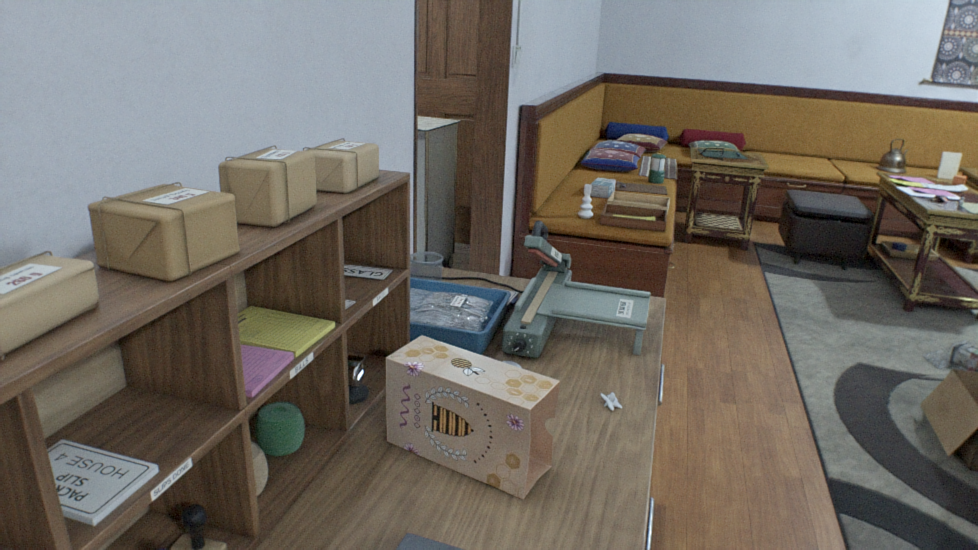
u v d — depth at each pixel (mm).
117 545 814
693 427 2514
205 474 825
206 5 1066
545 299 1482
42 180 820
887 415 2624
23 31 765
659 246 3388
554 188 4006
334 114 1529
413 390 1011
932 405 2553
